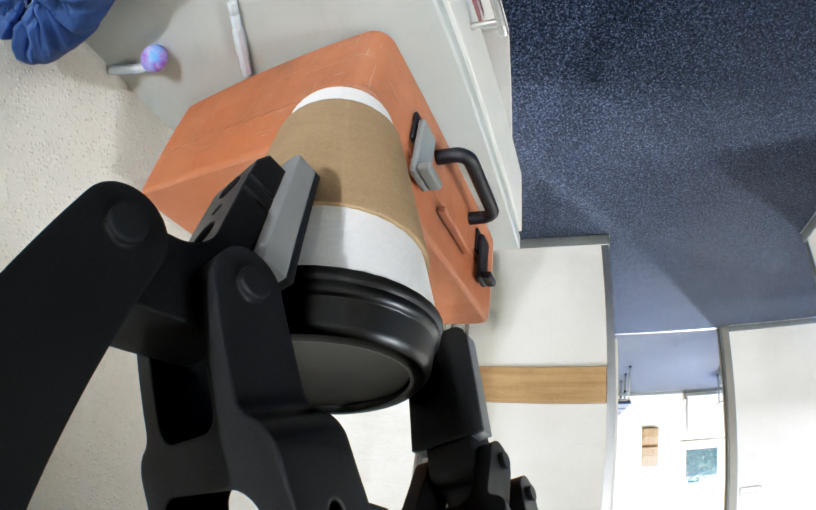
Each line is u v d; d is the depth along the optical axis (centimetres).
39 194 35.0
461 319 63.2
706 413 529.1
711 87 112.6
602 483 147.8
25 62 28.9
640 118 133.8
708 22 92.6
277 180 7.9
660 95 122.3
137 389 46.3
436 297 56.2
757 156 132.7
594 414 164.9
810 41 82.5
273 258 6.0
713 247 198.3
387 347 8.6
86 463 36.4
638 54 110.6
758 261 201.8
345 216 9.6
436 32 37.0
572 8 102.6
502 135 59.9
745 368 275.7
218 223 6.1
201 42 39.9
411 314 9.1
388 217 10.3
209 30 38.4
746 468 235.4
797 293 229.3
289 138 12.1
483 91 48.7
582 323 188.3
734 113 118.7
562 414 170.5
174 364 5.4
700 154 141.4
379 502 163.3
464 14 42.9
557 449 163.2
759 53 94.5
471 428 10.0
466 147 51.6
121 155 46.4
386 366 9.8
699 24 94.3
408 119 39.1
